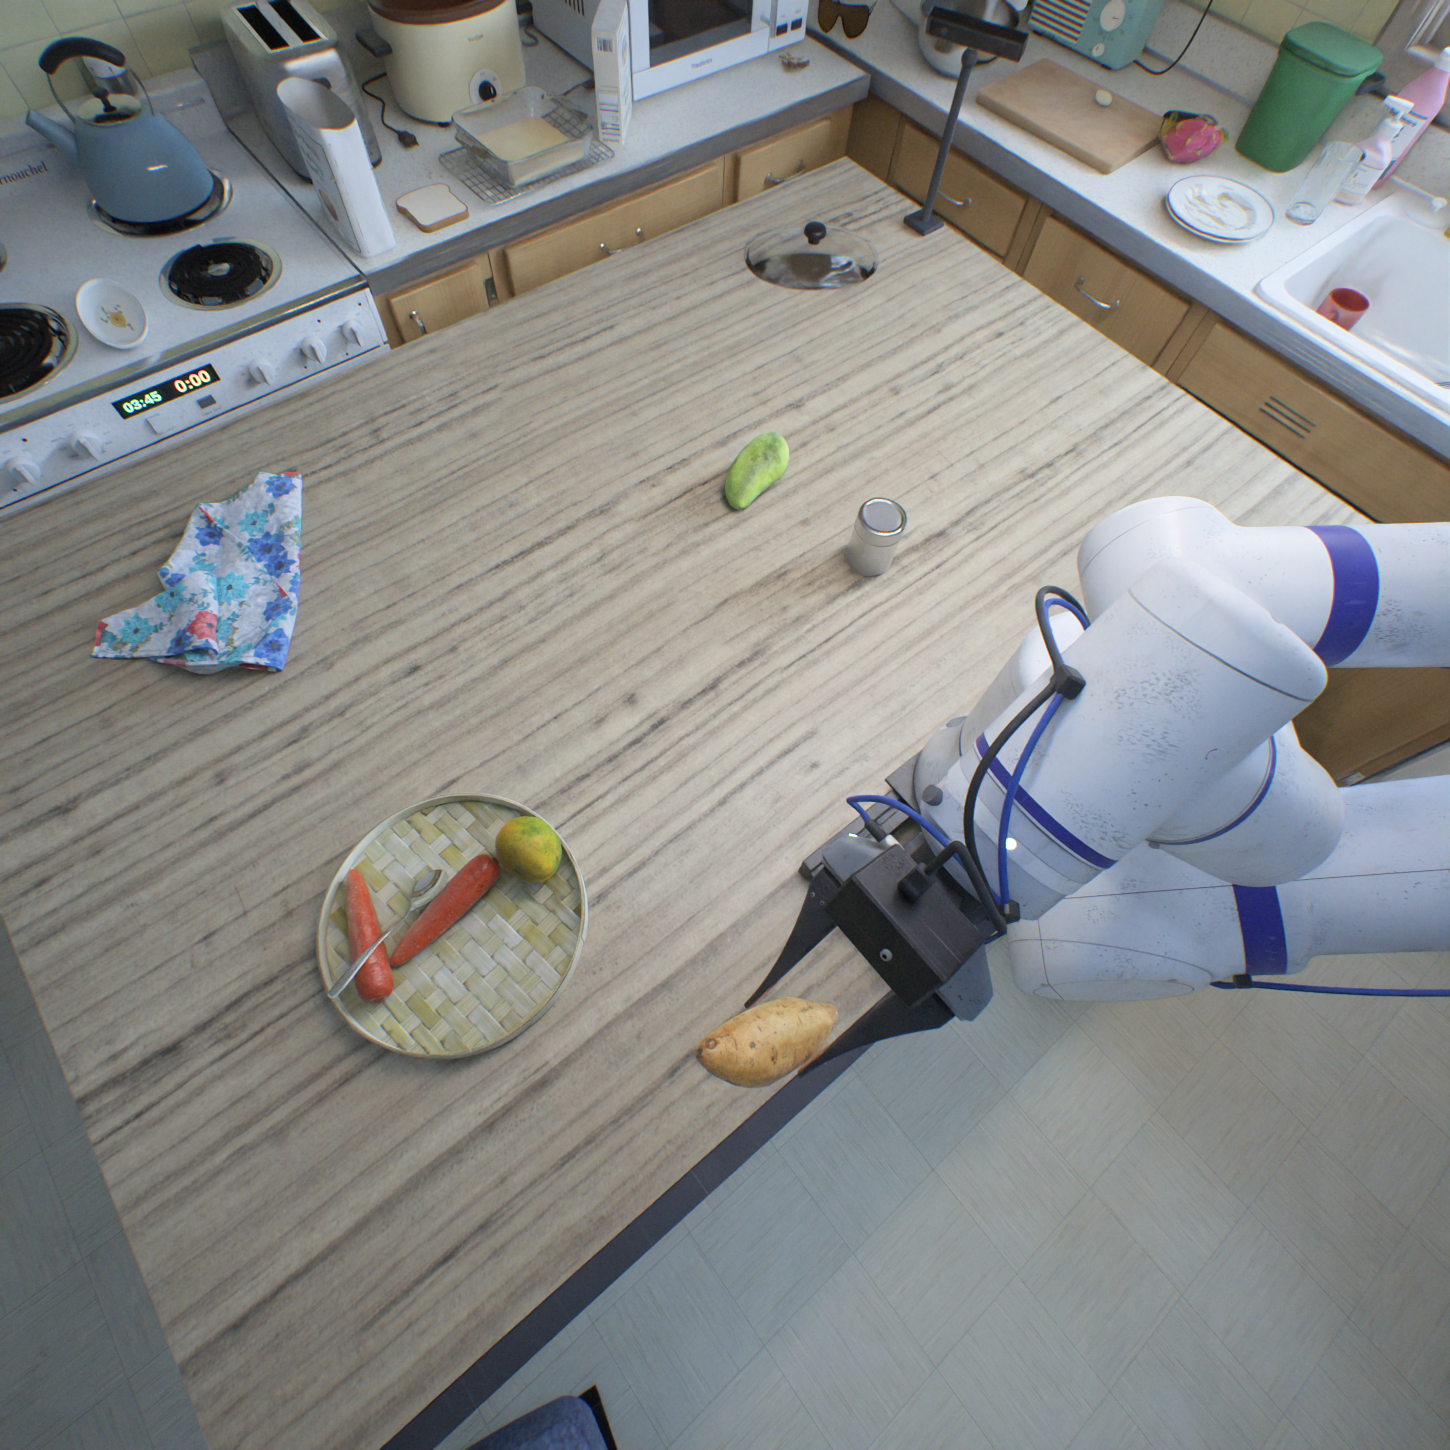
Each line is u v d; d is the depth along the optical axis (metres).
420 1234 0.762
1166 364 1.621
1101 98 1.656
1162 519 0.516
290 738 0.997
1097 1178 1.568
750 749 1.015
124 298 1.286
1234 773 0.386
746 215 1.548
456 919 0.881
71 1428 1.341
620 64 1.451
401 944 0.861
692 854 0.948
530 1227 0.768
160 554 1.120
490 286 1.550
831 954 0.900
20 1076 1.581
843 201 1.584
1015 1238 1.516
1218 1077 1.663
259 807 0.954
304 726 1.006
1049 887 0.407
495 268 1.530
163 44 1.442
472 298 1.524
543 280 1.596
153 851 0.924
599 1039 0.850
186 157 1.356
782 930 0.911
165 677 1.030
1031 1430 1.386
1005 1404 1.401
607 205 1.586
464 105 1.534
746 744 1.018
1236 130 1.683
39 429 1.197
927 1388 1.407
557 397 1.294
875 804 0.943
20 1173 1.506
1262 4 1.640
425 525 1.161
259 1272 0.744
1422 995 0.569
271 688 1.029
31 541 1.121
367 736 1.003
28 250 1.343
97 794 0.954
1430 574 0.480
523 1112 0.814
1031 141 1.632
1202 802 0.390
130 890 0.903
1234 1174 1.581
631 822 0.964
